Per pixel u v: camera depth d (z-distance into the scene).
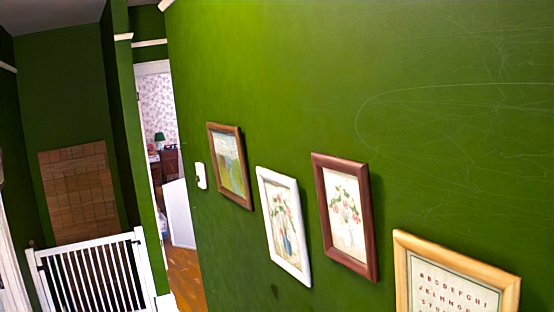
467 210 0.680
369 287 0.989
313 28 1.018
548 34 0.482
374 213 0.929
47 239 4.772
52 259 4.817
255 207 1.577
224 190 1.824
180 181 5.532
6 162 3.208
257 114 1.414
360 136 0.930
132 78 3.495
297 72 1.129
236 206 1.770
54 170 4.695
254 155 1.498
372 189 0.922
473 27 0.600
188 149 2.344
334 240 1.080
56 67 4.605
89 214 4.933
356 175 0.921
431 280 0.762
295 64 1.130
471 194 0.668
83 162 4.824
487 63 0.591
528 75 0.528
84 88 4.769
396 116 0.811
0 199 2.647
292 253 1.334
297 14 1.072
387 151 0.855
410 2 0.713
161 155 8.939
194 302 4.032
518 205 0.580
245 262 1.798
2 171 2.914
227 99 1.647
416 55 0.730
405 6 0.727
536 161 0.540
